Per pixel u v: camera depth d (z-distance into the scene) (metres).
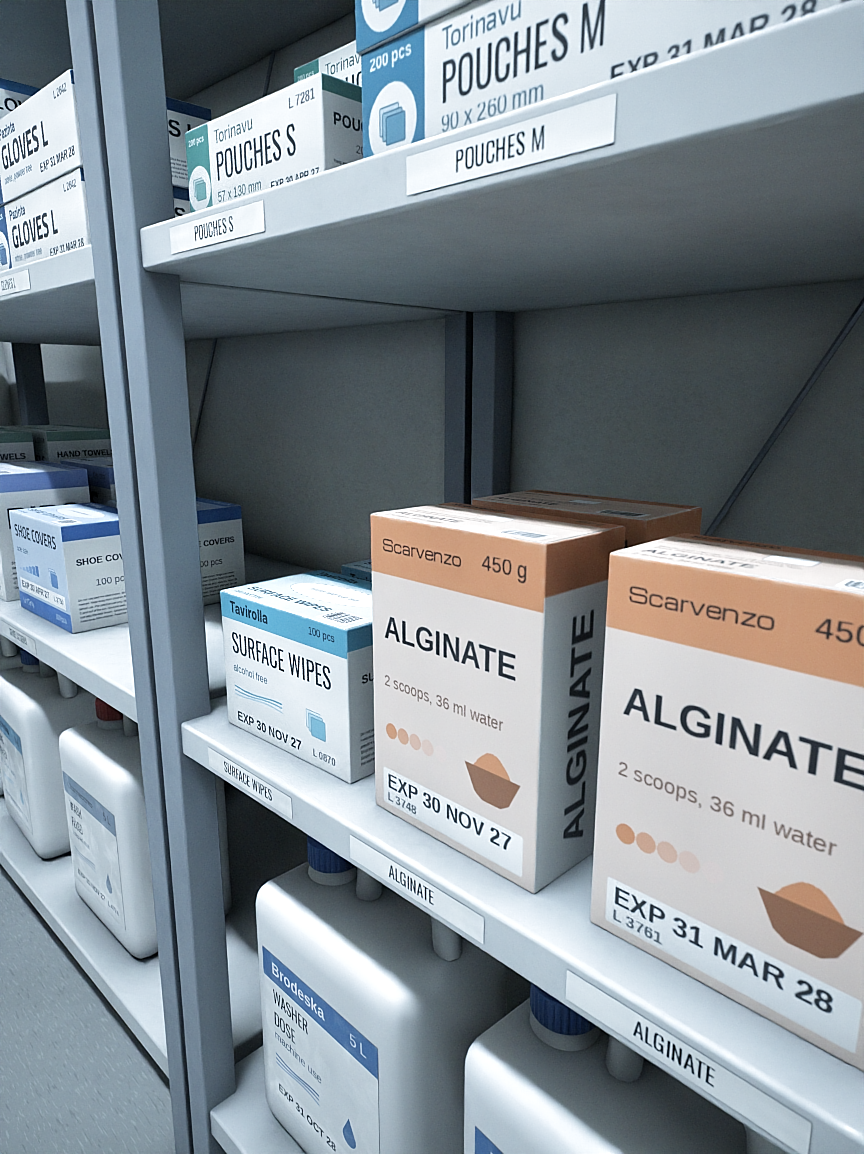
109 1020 0.970
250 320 0.926
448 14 0.363
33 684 1.105
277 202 0.428
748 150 0.274
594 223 0.391
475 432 0.855
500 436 0.847
